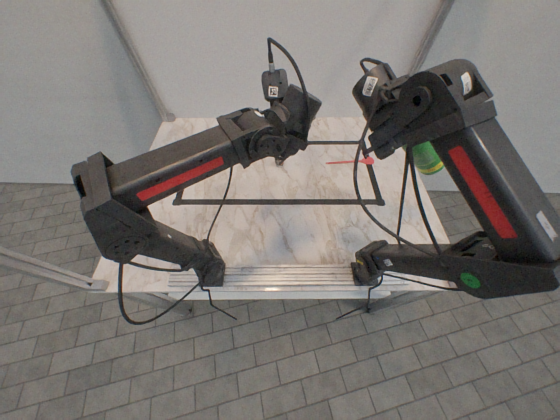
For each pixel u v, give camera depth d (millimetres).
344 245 718
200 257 476
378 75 315
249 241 726
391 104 314
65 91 1112
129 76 1041
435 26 750
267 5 724
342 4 723
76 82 1071
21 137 1375
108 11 717
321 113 1064
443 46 907
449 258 306
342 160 925
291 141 384
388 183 858
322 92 975
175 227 754
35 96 1139
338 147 967
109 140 1379
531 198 235
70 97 1139
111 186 258
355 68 891
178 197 822
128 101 1150
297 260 691
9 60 994
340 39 806
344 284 633
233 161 335
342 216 778
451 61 258
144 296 825
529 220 229
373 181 863
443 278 359
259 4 721
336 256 698
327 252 705
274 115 364
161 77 916
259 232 744
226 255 700
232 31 783
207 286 624
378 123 331
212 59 860
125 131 1316
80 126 1293
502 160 237
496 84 1031
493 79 1012
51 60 989
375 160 925
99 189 245
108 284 650
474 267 280
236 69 891
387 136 335
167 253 398
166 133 1019
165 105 1023
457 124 238
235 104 1021
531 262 241
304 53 844
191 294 1090
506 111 1146
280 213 784
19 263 459
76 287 599
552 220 235
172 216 778
